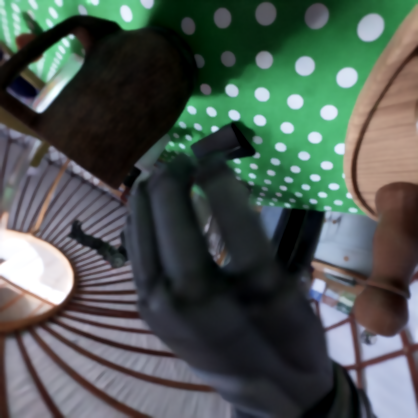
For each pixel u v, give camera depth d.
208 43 0.088
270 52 0.075
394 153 0.055
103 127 0.078
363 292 0.071
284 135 0.158
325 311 0.807
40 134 0.054
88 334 0.794
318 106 0.096
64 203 2.523
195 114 0.205
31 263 1.220
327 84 0.073
